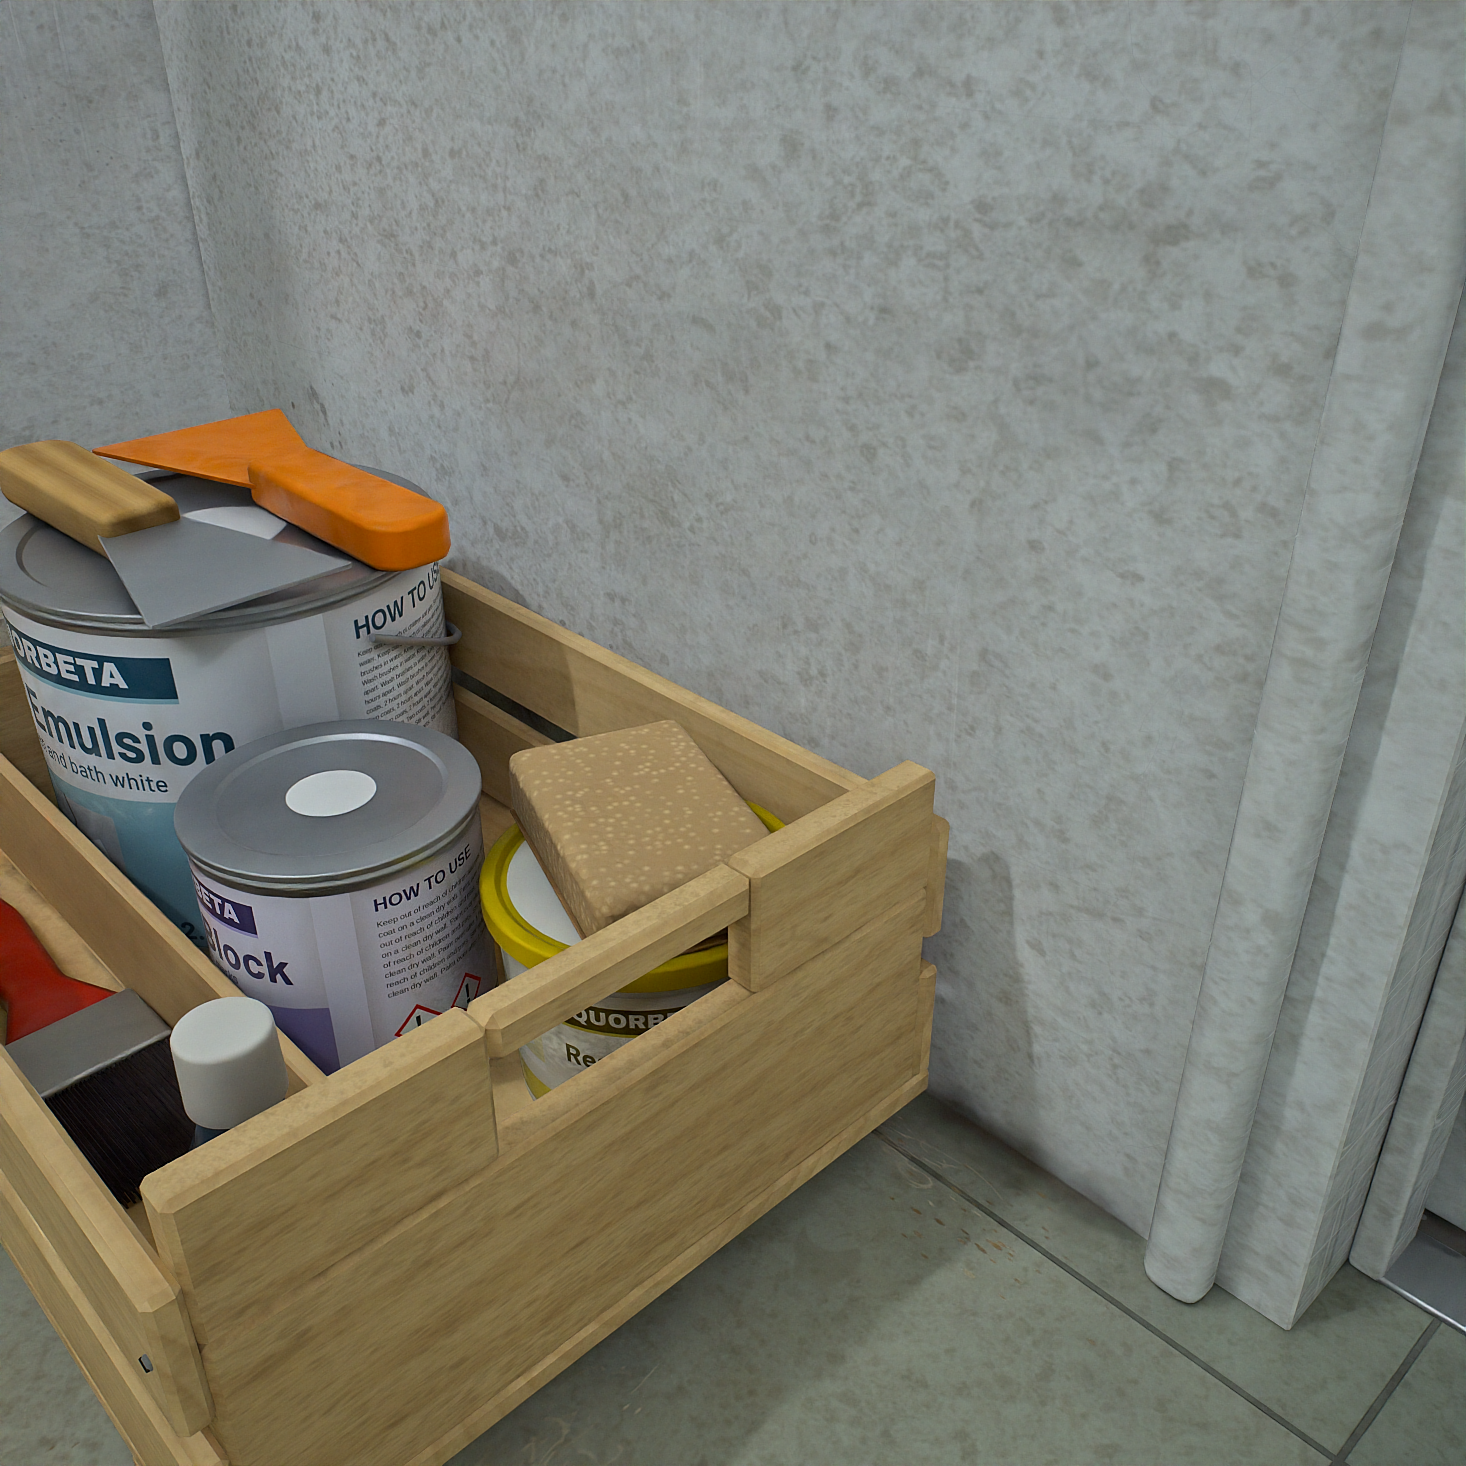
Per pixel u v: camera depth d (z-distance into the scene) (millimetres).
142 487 540
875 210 418
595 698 570
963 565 441
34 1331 457
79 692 511
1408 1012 411
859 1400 434
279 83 635
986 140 383
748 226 458
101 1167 451
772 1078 436
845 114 414
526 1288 386
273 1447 338
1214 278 350
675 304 496
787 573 502
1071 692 428
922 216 407
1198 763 403
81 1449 422
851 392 450
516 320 568
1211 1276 457
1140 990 449
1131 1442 423
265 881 431
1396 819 365
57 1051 496
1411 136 291
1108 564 402
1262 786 370
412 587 547
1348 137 316
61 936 577
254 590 478
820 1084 458
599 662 559
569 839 439
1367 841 373
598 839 438
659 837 439
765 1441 423
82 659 502
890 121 403
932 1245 485
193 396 777
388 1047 331
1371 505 324
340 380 690
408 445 665
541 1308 394
